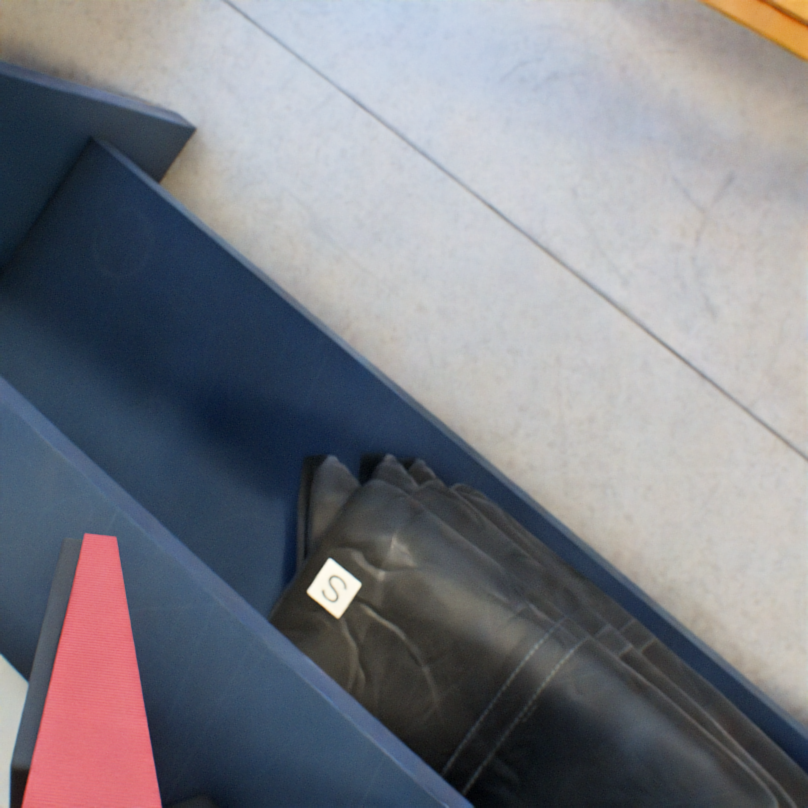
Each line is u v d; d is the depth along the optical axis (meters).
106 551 0.187
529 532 1.086
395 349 1.269
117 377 1.206
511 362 1.241
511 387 1.241
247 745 0.754
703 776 0.947
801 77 1.178
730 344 1.191
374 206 1.276
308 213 1.293
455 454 1.127
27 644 0.789
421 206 1.264
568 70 1.231
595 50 1.225
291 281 1.296
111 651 0.174
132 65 1.342
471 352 1.251
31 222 1.228
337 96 1.287
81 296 1.216
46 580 0.787
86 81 1.355
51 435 0.795
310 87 1.294
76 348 1.217
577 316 1.226
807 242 1.175
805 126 1.177
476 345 1.250
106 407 1.209
